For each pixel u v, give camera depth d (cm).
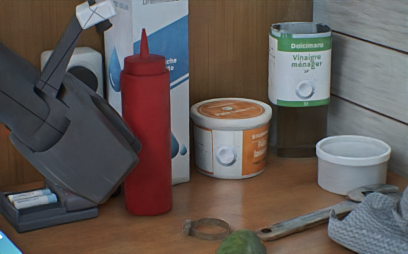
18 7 109.4
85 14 87.9
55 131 92.5
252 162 116.8
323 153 111.7
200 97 124.9
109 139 91.4
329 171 111.7
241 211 107.1
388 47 117.3
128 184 105.5
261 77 128.8
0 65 90.1
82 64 111.1
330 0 126.1
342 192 111.4
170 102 111.6
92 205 104.6
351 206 105.6
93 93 97.6
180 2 108.9
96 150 91.6
